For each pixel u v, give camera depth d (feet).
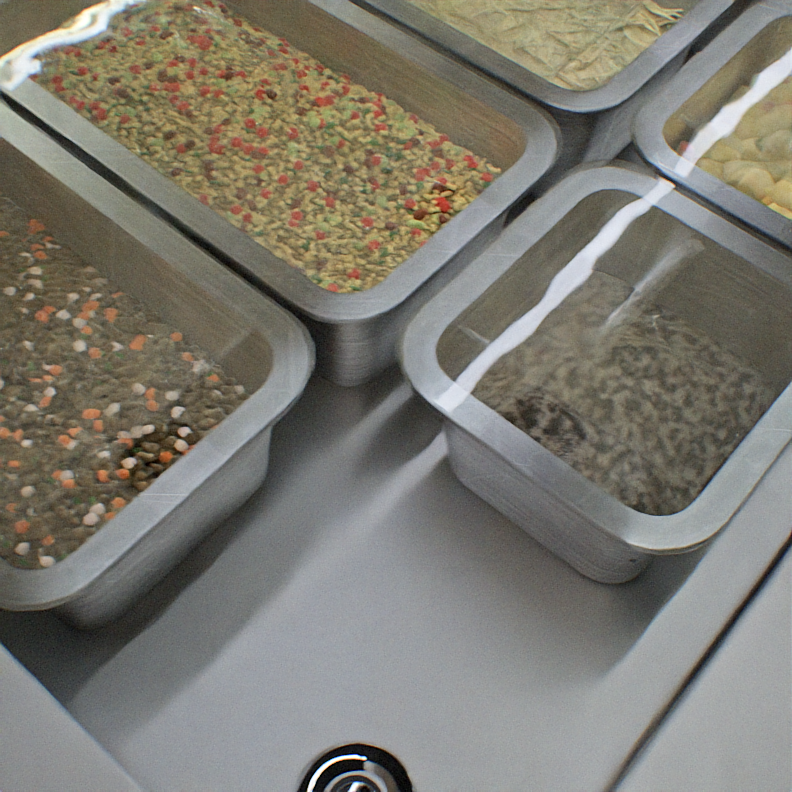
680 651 1.662
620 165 2.226
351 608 1.693
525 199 2.170
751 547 1.759
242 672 1.635
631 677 1.638
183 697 1.613
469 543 1.757
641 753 1.244
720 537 1.768
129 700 1.609
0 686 1.270
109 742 1.575
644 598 1.709
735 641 1.312
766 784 1.220
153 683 1.624
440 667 1.643
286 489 1.806
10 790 1.205
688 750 1.240
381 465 1.834
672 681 1.636
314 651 1.655
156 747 1.572
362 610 1.692
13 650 1.648
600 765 1.566
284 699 1.613
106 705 1.604
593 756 1.573
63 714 1.253
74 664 1.638
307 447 1.851
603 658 1.654
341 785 1.545
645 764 1.231
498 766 1.564
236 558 1.737
